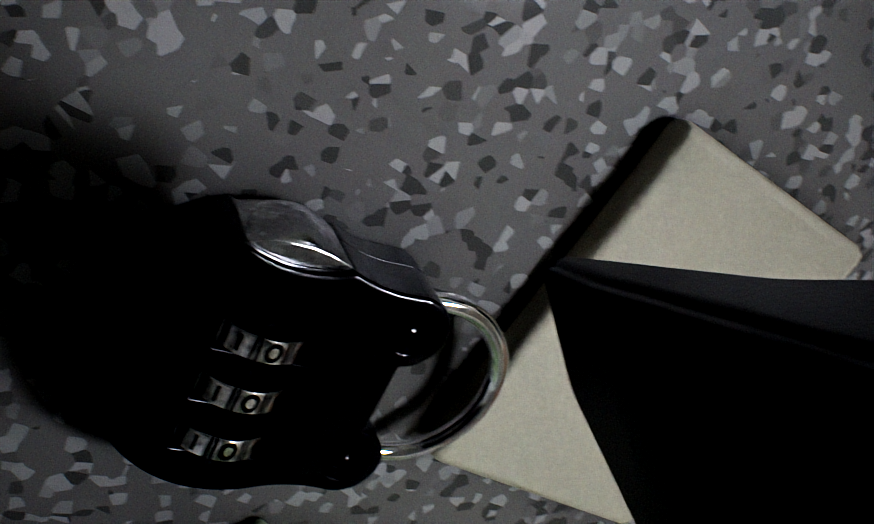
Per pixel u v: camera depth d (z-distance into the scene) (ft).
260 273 0.347
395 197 0.401
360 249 0.390
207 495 0.449
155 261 0.344
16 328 0.373
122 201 0.361
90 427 0.408
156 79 0.342
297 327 0.364
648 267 0.228
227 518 0.460
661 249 0.440
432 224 0.414
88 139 0.345
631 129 0.425
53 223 0.357
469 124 0.395
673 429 0.206
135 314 0.339
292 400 0.381
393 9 0.359
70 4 0.320
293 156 0.376
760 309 0.169
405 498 0.495
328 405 0.388
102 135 0.346
